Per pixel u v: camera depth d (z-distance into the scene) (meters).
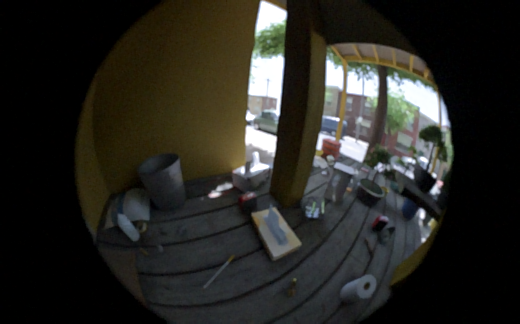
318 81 0.381
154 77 0.357
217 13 0.295
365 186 0.646
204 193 0.652
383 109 1.296
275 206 0.622
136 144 0.437
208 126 0.703
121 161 0.374
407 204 0.342
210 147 0.766
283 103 0.498
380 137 1.527
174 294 0.102
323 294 0.166
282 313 0.120
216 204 0.586
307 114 0.415
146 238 0.246
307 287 0.212
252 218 0.495
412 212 0.264
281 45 3.002
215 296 0.163
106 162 0.265
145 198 0.436
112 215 0.176
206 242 0.367
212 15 0.292
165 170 0.395
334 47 1.200
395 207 0.497
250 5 0.329
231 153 0.877
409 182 0.211
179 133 0.607
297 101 0.430
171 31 0.225
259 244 0.400
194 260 0.275
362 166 1.287
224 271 0.268
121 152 0.363
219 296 0.167
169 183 0.431
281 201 0.631
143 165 0.418
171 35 0.249
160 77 0.383
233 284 0.225
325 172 1.050
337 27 0.211
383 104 1.258
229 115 0.754
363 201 0.614
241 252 0.357
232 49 0.540
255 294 0.197
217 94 0.647
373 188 0.607
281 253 0.324
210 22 0.331
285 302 0.164
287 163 0.548
